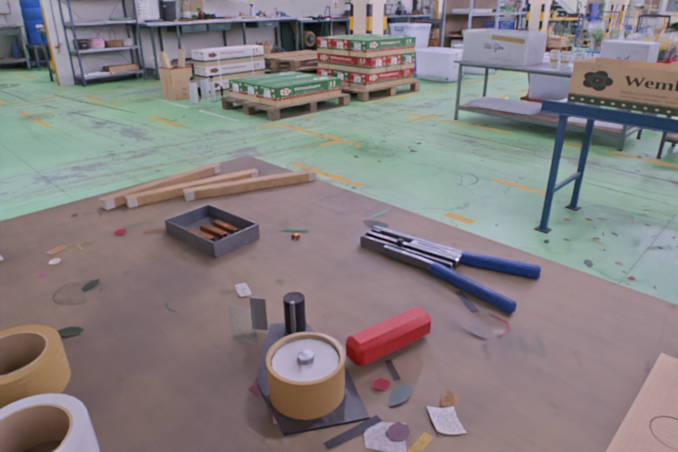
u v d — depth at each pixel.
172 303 0.700
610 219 2.879
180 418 0.505
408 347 0.609
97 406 0.519
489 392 0.537
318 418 0.502
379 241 0.833
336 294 0.720
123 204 1.040
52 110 5.924
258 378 0.556
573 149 4.230
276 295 0.718
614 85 2.320
